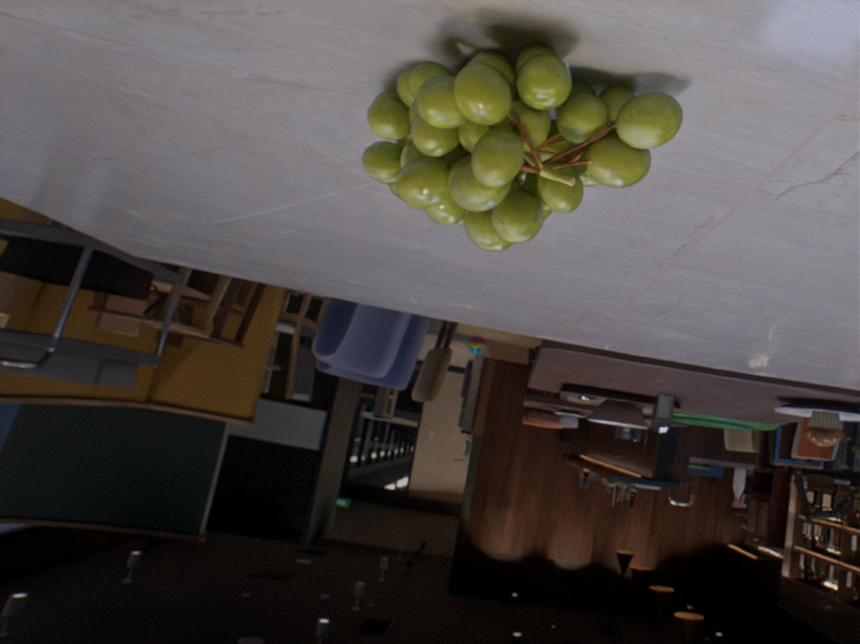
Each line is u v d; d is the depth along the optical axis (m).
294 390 4.531
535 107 0.253
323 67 0.306
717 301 0.667
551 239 0.534
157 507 3.676
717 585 9.666
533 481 9.331
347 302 1.074
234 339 3.833
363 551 10.202
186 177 0.501
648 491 9.739
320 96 0.336
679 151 0.353
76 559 7.048
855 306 0.622
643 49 0.267
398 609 7.483
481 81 0.233
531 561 9.052
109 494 3.622
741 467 4.872
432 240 0.584
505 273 0.668
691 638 5.130
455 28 0.265
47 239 2.385
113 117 0.396
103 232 0.770
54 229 2.223
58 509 3.537
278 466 6.966
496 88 0.236
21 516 3.486
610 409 1.788
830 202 0.394
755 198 0.402
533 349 7.839
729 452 4.835
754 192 0.393
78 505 3.567
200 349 3.844
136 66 0.324
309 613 6.674
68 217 0.712
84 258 2.234
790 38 0.249
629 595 9.297
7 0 0.275
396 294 0.875
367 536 10.775
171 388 3.745
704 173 0.376
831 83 0.275
